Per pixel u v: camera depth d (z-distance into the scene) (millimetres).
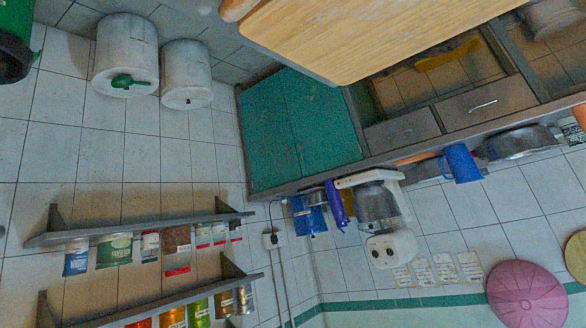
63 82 1426
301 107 1901
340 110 1722
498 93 1274
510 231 1572
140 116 1653
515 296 1394
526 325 1347
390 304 1835
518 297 1386
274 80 2106
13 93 1257
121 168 1457
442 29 452
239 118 2244
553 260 1440
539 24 1539
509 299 1506
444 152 1419
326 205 2246
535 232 1510
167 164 1652
